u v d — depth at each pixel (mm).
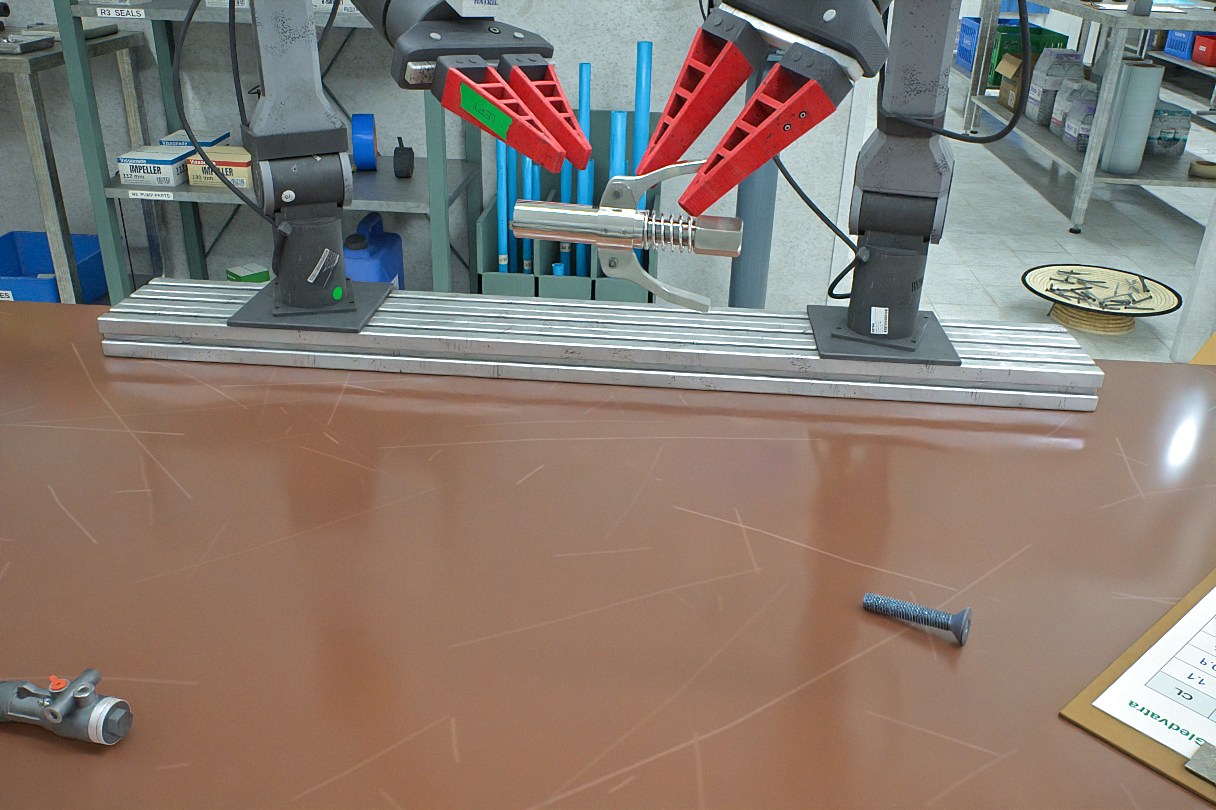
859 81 2494
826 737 575
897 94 854
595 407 938
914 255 939
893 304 955
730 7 494
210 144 2477
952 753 566
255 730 568
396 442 868
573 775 545
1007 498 813
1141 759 563
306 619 655
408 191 2346
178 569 699
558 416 920
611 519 770
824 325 1010
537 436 885
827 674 622
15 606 659
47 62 2194
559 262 2719
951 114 6317
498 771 546
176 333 992
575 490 806
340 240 1002
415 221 2737
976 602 690
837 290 2723
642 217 484
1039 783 549
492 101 523
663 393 969
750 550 738
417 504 781
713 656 634
